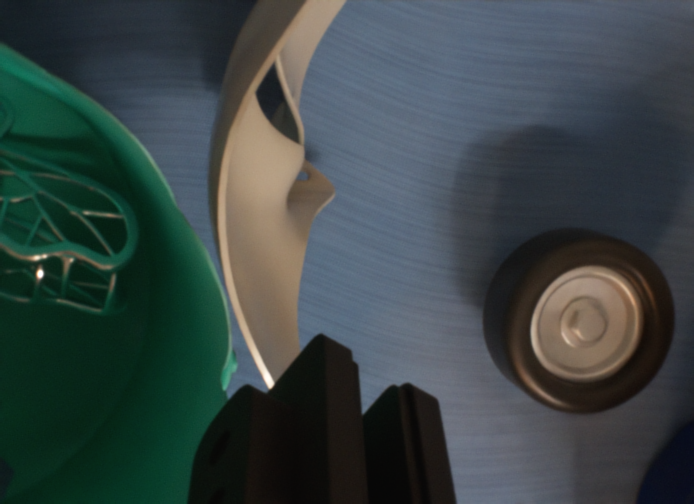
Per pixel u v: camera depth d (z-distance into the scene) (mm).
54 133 341
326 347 157
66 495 338
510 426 394
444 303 381
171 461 283
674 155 389
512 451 396
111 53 342
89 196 347
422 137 368
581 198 384
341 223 368
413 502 142
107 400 361
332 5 348
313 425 145
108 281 315
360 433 147
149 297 357
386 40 359
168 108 349
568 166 381
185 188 355
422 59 363
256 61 224
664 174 390
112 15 340
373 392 381
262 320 273
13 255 282
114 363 359
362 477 139
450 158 372
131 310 357
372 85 361
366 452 161
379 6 356
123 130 226
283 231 304
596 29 373
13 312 349
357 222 369
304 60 347
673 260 396
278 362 266
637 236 392
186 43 347
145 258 355
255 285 280
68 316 353
